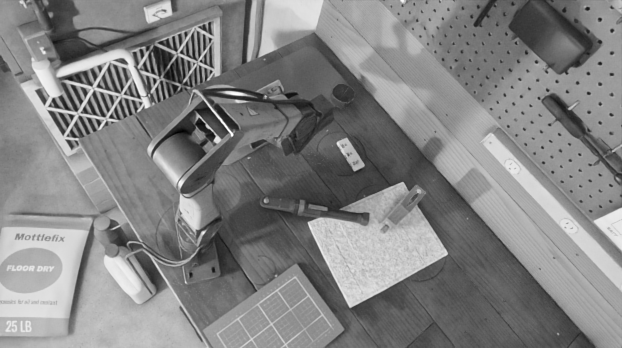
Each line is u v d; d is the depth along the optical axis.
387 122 1.217
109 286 1.773
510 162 0.928
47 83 1.170
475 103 0.964
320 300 0.961
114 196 0.979
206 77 1.716
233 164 1.070
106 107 1.482
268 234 1.009
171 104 1.111
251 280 0.955
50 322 1.629
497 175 1.017
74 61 1.255
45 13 1.041
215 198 1.023
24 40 1.066
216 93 0.632
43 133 2.005
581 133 0.781
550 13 0.715
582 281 0.972
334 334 0.935
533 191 0.920
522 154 0.923
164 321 1.755
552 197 0.890
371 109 1.226
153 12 1.289
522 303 1.054
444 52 0.961
